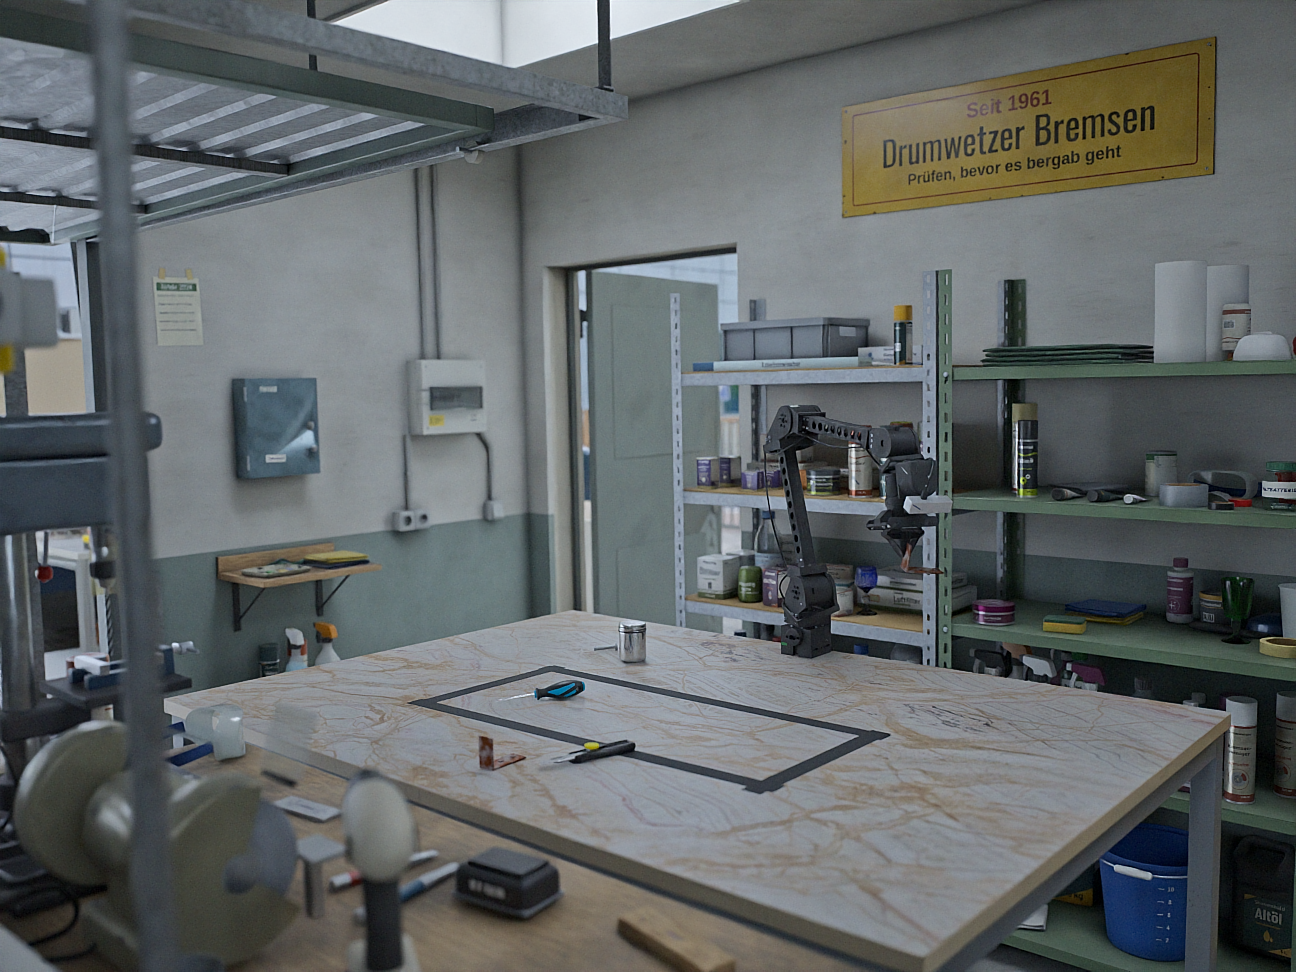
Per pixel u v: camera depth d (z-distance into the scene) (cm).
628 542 496.8
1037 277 324.8
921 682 242.4
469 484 449.9
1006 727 209.5
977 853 153.6
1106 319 312.9
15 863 148.4
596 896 141.5
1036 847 155.1
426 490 434.8
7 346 107.9
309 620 399.8
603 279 477.1
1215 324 276.5
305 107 211.8
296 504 394.3
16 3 300.7
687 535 532.8
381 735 212.2
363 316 411.1
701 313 536.0
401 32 344.2
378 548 419.8
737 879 147.2
